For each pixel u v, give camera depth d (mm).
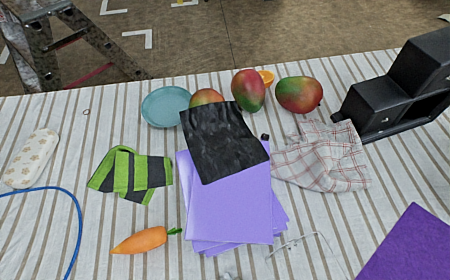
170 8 2464
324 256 539
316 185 599
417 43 560
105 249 562
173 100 777
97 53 2153
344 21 2257
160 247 560
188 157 632
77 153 695
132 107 774
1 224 603
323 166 596
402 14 2272
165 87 781
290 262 535
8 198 635
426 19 2214
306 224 574
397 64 611
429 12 2259
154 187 631
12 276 547
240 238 519
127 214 601
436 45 553
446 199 594
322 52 2056
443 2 2310
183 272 533
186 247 558
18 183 618
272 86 798
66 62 2108
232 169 595
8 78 2027
